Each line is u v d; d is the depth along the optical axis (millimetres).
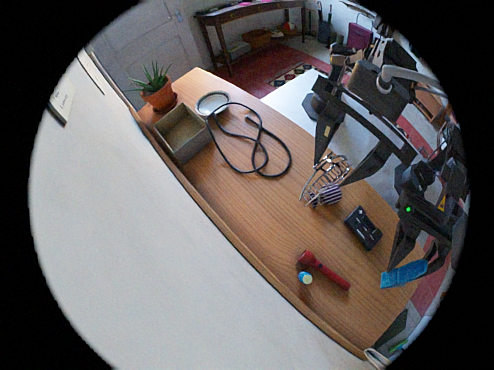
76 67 120
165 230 143
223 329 86
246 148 548
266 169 518
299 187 490
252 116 585
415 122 1393
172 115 575
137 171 191
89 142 103
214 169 539
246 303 158
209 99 626
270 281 379
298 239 448
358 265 402
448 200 109
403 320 808
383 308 342
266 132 558
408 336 699
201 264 153
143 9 590
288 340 140
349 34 1451
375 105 98
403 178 573
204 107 620
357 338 326
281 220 469
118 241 72
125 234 83
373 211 439
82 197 63
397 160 626
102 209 76
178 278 98
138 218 112
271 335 126
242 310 134
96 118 151
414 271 137
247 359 70
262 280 352
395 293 348
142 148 336
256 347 90
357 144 673
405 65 106
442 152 301
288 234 456
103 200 82
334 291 392
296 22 1910
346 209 454
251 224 476
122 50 853
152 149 484
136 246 85
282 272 428
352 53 323
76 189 60
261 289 269
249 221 479
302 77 833
